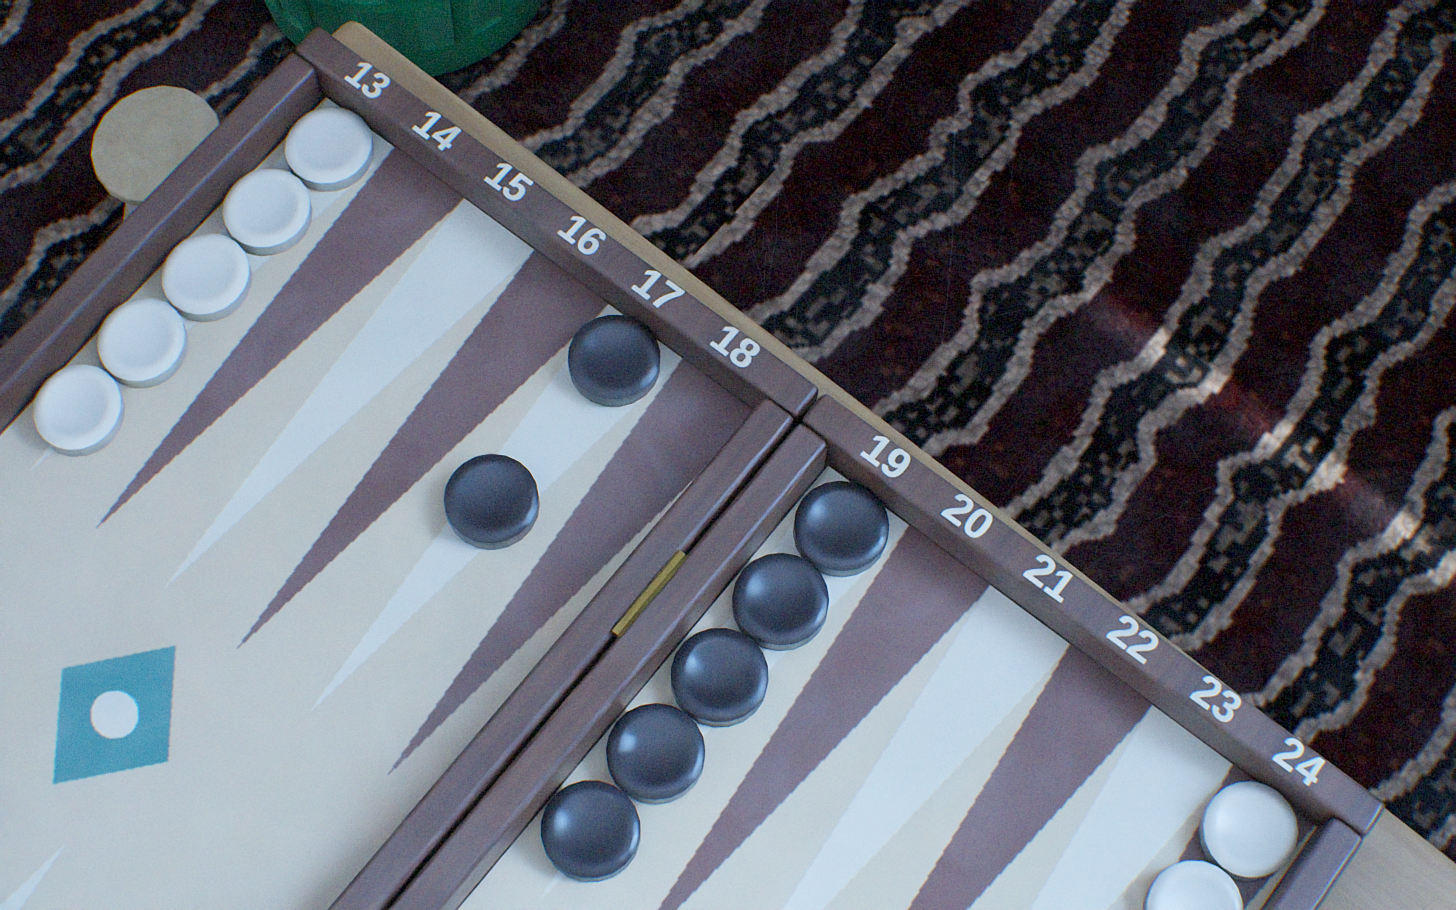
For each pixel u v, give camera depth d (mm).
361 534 641
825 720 624
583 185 1036
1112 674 631
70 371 649
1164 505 983
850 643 632
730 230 1029
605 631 613
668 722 615
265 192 675
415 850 588
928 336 1011
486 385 660
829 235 1029
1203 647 958
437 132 671
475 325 667
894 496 636
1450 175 1052
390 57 712
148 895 599
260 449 650
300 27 1031
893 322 1013
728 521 627
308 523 642
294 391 657
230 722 618
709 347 647
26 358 640
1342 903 615
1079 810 615
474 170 667
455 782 596
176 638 627
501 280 673
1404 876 618
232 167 673
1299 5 1087
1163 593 967
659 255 687
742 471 632
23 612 629
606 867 598
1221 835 606
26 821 605
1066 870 609
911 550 643
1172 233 1035
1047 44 1073
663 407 658
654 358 656
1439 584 972
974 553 629
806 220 1032
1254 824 608
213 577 634
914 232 1031
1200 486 987
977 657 632
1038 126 1055
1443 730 946
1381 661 958
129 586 633
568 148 1043
